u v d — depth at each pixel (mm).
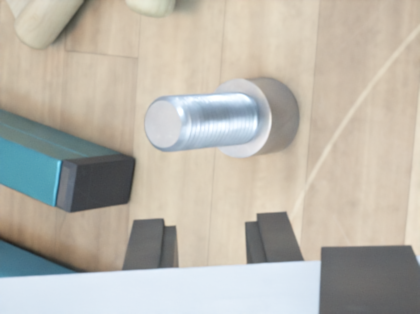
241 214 434
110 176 453
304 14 409
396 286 88
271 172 424
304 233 417
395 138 390
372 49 393
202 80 441
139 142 463
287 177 419
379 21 391
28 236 509
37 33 471
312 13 407
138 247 160
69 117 487
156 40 454
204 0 437
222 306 92
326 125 407
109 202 457
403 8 384
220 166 438
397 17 386
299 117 414
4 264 478
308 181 414
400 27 386
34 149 448
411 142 386
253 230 171
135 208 468
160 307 93
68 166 435
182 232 453
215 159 440
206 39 438
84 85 480
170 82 451
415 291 86
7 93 511
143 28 458
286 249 154
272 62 420
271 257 151
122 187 462
